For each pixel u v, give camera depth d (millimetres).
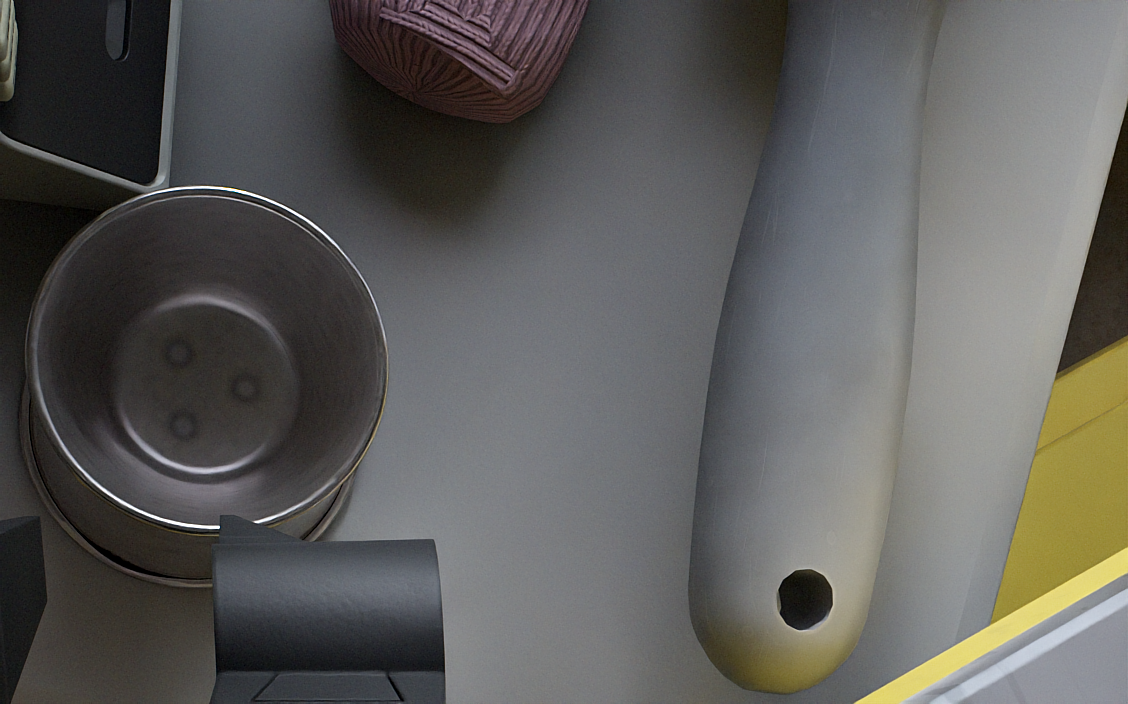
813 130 379
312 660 221
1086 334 1231
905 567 418
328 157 391
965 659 366
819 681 384
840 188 378
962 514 421
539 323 401
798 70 382
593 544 403
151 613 383
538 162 401
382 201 394
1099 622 337
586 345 403
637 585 405
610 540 404
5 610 277
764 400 375
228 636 220
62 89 347
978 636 382
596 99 404
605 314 404
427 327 396
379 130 394
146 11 362
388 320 394
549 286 401
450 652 396
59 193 366
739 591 374
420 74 376
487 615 398
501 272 399
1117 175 1236
